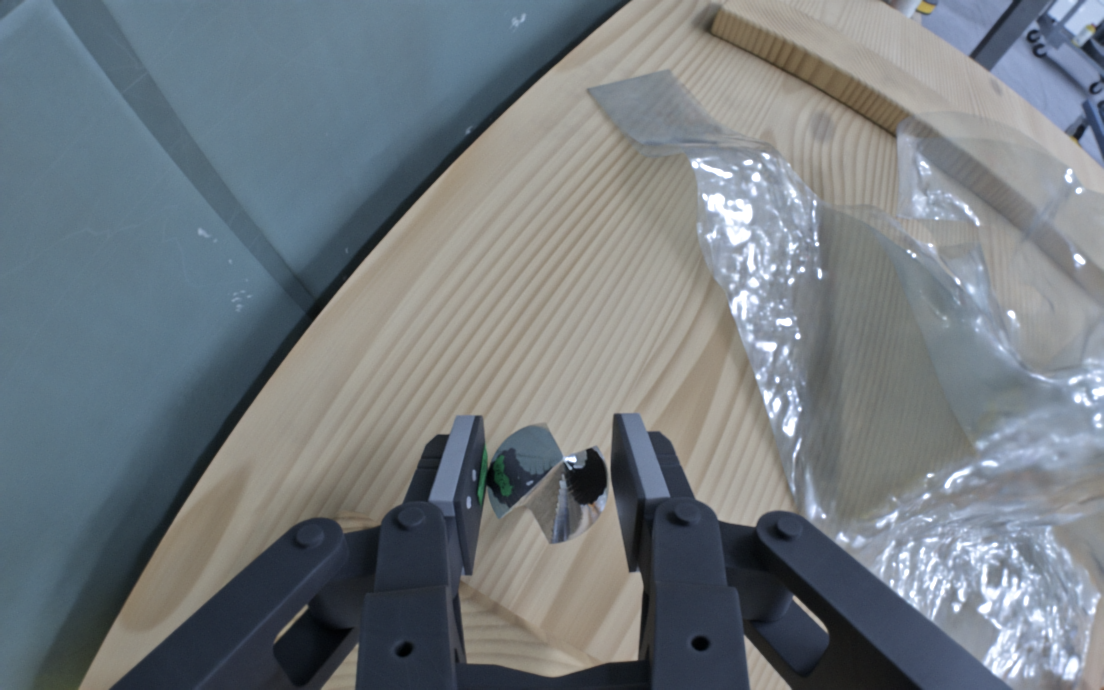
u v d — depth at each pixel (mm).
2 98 64
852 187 222
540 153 208
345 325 169
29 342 98
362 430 155
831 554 69
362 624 53
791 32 242
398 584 66
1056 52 2041
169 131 115
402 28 182
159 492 181
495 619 118
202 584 128
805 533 74
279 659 68
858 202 218
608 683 53
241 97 132
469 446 104
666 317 181
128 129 101
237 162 147
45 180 84
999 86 317
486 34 241
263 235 181
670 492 95
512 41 269
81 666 153
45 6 62
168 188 125
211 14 104
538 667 113
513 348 171
